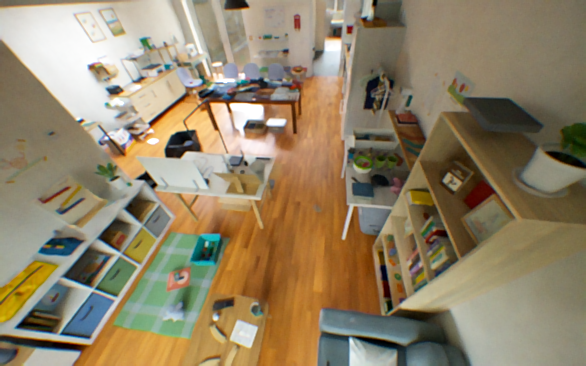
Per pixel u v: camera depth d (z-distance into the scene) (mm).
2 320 1404
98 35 3930
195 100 5719
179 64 5942
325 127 4419
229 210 2941
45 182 1796
